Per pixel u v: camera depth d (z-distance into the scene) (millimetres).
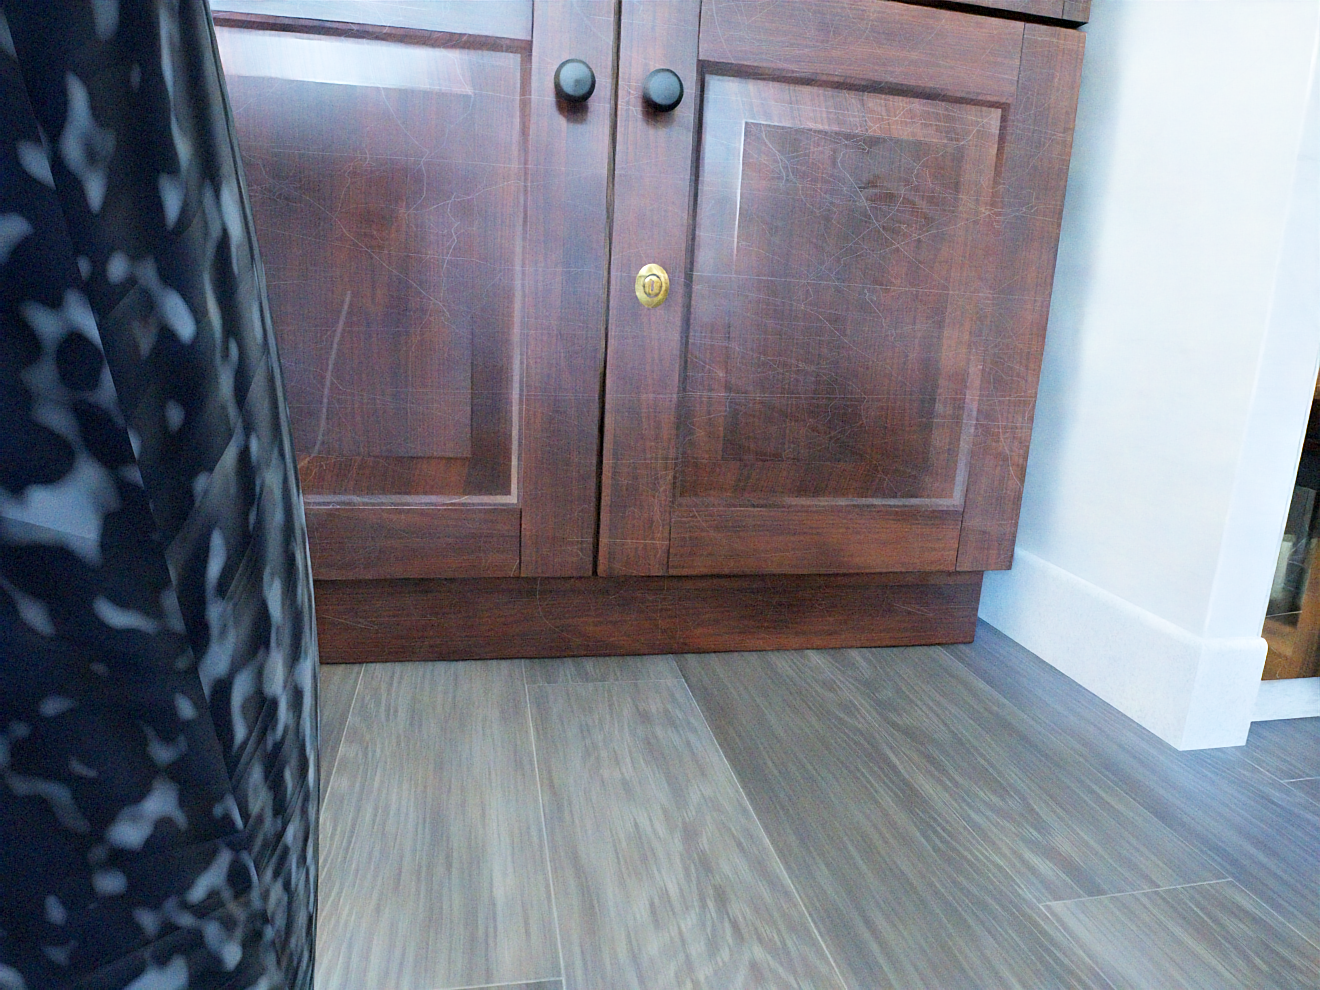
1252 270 689
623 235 757
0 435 61
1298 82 645
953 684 858
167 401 72
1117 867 580
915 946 499
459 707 757
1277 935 517
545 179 733
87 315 63
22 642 66
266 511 89
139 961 82
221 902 91
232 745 88
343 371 737
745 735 736
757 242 783
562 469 794
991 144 812
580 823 601
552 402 778
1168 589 775
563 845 576
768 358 810
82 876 75
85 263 62
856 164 784
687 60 734
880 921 519
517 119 725
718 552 844
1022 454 886
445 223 726
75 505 67
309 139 691
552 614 858
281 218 700
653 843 583
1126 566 828
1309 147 648
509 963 470
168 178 68
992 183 821
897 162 791
